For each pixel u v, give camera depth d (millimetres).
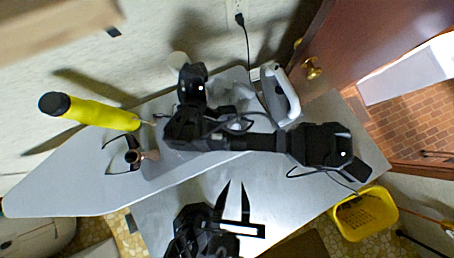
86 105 345
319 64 554
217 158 515
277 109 491
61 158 515
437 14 474
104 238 1277
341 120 640
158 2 291
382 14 371
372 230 1068
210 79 559
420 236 1180
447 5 438
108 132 529
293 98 418
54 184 502
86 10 93
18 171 703
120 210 1311
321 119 640
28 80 328
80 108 332
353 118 641
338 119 640
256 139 272
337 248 1266
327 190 597
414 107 1454
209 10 350
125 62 388
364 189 1108
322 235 1281
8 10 85
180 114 249
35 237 997
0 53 95
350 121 639
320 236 1280
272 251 1257
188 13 336
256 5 391
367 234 1055
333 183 601
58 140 598
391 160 1237
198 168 510
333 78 824
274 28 505
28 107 394
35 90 357
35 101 385
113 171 509
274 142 278
